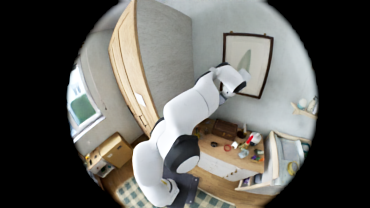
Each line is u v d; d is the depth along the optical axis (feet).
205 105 0.651
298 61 0.815
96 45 1.688
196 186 2.812
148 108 1.897
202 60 2.400
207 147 2.277
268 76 1.569
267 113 2.003
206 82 0.806
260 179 1.588
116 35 1.157
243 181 2.417
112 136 3.401
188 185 1.450
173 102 0.629
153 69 1.373
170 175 1.677
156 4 0.777
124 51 1.281
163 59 1.499
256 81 1.804
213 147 2.257
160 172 0.632
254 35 1.236
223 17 1.375
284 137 1.740
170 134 0.620
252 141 1.995
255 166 1.482
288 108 1.488
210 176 3.254
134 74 1.455
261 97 1.934
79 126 1.701
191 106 0.606
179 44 1.740
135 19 0.692
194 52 2.385
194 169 3.669
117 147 3.066
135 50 0.995
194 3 1.390
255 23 1.066
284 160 1.116
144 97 1.697
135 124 5.197
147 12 0.765
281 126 1.815
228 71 1.077
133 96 2.173
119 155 3.144
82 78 1.686
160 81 1.607
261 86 1.779
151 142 0.692
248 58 1.644
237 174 2.008
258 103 2.065
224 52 1.880
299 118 1.269
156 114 1.736
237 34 1.447
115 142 3.091
